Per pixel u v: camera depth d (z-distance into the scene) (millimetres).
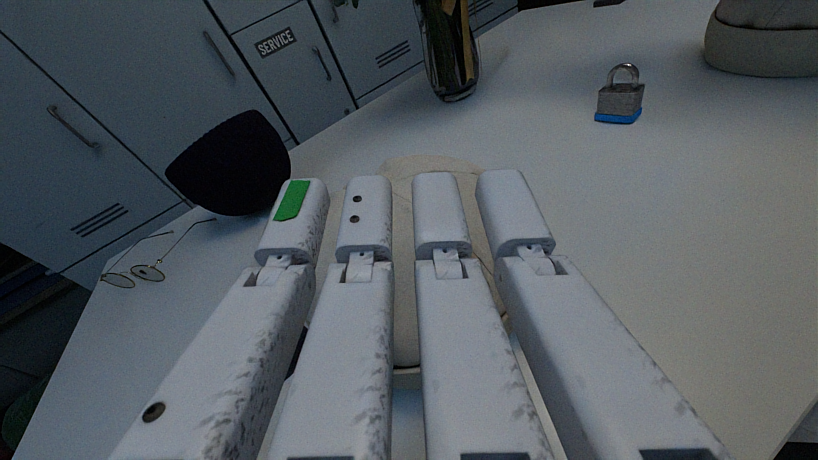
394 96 723
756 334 171
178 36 746
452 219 72
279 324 52
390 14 962
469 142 439
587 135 353
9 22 616
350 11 903
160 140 826
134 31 706
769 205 220
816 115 260
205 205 459
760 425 146
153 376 325
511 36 730
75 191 788
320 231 80
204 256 482
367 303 54
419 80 742
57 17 642
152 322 400
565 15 697
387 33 985
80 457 282
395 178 207
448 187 81
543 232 68
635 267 222
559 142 363
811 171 226
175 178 426
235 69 832
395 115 628
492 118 467
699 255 212
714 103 315
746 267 196
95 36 681
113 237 877
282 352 53
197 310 383
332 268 65
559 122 393
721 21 333
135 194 854
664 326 189
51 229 800
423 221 73
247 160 428
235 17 783
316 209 80
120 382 337
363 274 64
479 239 179
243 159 423
